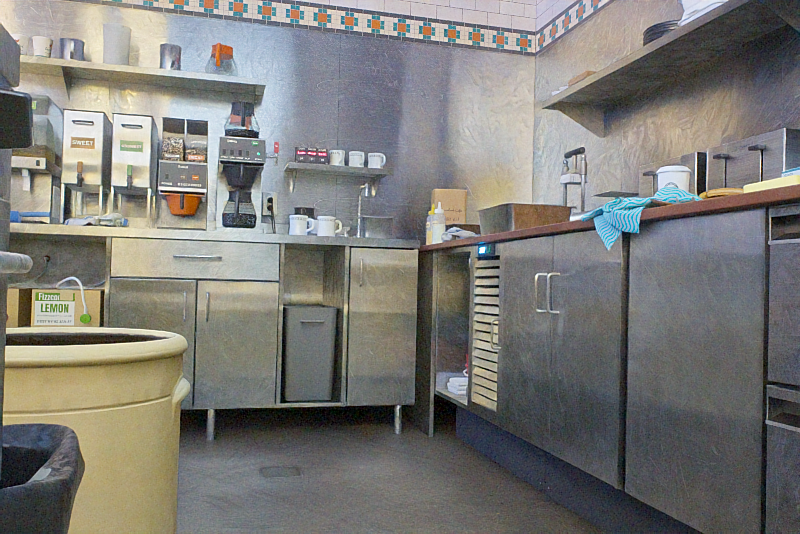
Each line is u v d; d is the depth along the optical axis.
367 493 2.299
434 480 2.473
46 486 0.627
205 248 2.946
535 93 4.114
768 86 2.367
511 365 2.315
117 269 2.855
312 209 3.530
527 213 2.367
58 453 0.738
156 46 3.580
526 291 2.220
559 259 2.012
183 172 3.131
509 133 4.083
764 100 2.383
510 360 2.325
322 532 1.930
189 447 2.865
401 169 3.910
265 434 3.144
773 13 2.207
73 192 3.352
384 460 2.735
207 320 2.909
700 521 1.405
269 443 2.971
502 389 2.380
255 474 2.491
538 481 2.385
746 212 1.309
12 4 3.408
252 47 3.705
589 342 1.840
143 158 3.163
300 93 3.769
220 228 3.104
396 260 3.162
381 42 3.889
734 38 2.432
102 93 3.510
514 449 2.580
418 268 3.418
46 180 3.096
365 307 3.123
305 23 3.780
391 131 3.898
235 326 2.975
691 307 1.451
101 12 3.513
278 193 3.732
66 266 3.411
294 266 3.699
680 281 1.488
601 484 2.002
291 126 3.754
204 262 2.945
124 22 3.541
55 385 1.232
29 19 3.427
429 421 3.175
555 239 2.041
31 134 0.477
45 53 3.253
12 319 2.924
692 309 1.448
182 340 1.494
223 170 3.303
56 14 3.459
